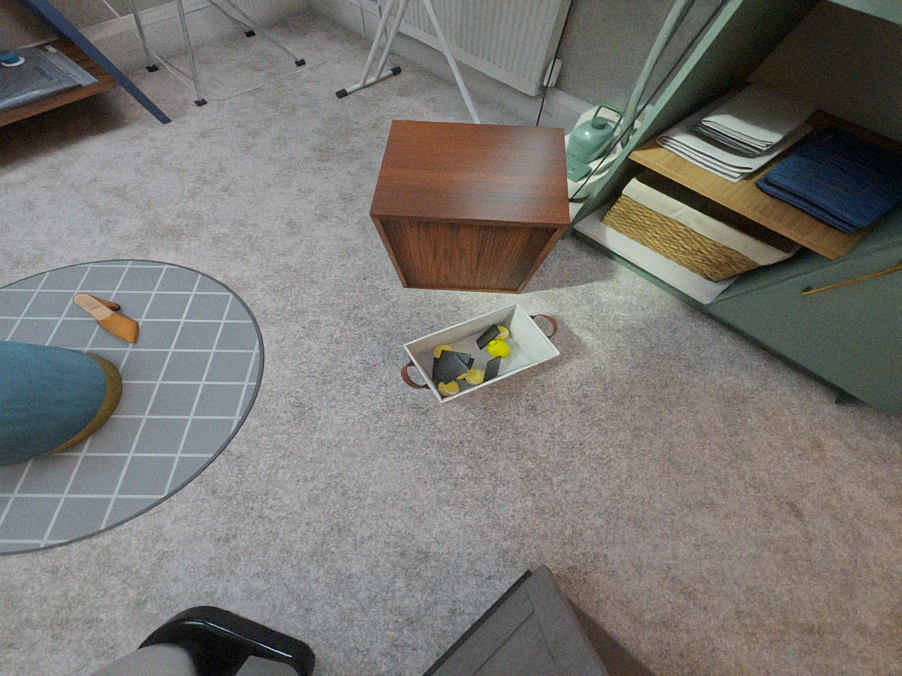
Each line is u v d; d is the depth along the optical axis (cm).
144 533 72.3
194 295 95.7
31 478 75.9
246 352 88.9
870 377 70.8
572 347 91.5
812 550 72.9
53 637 65.1
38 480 75.7
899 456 81.2
